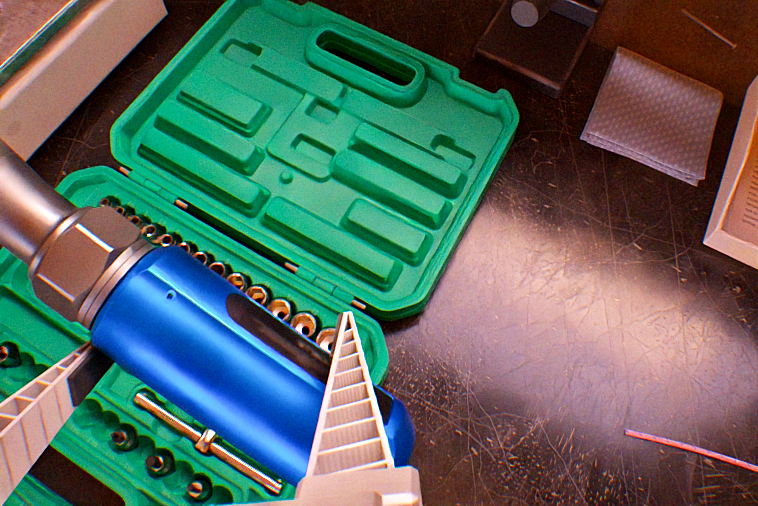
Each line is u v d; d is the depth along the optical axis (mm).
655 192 571
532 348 492
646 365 489
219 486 407
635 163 585
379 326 462
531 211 554
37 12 503
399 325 495
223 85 571
